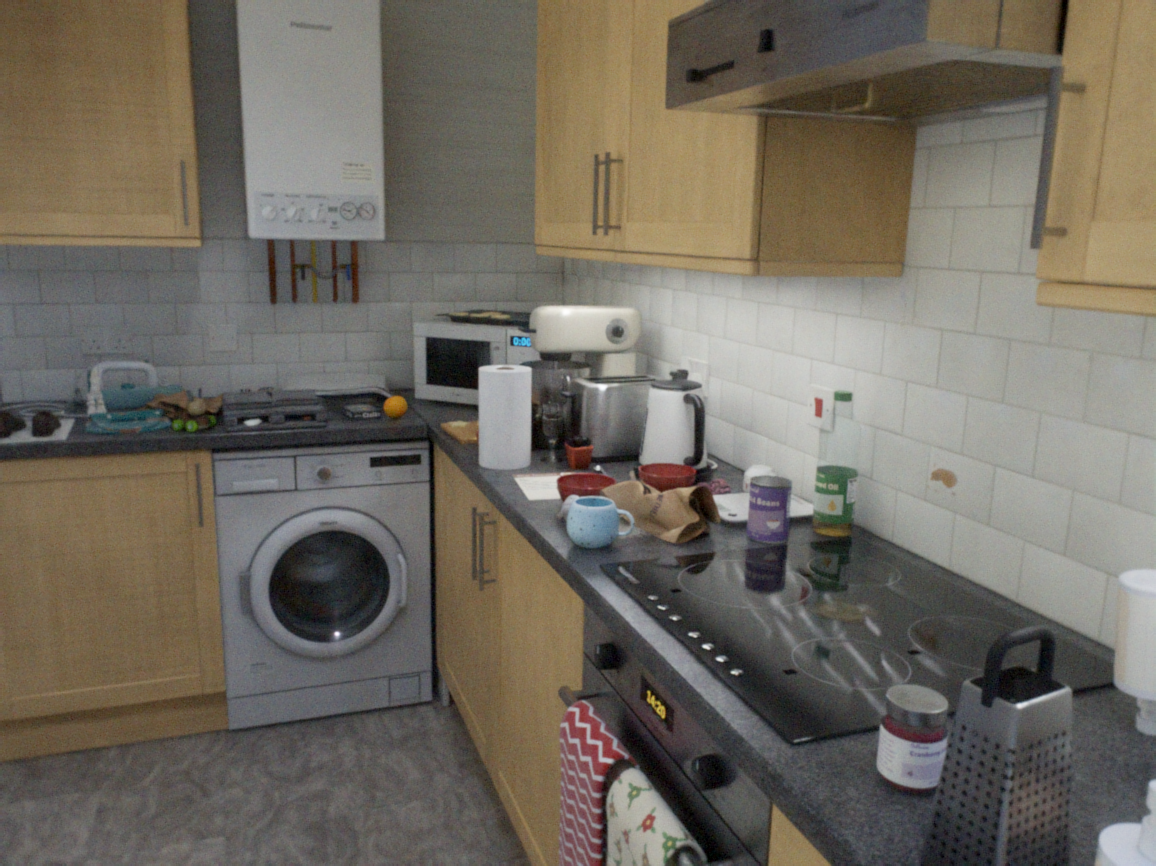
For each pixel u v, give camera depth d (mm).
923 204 1617
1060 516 1379
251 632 2711
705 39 1321
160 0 2537
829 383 1900
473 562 2189
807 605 1423
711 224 1681
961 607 1428
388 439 2776
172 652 2628
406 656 2887
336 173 2801
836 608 1412
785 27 1133
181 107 2602
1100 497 1313
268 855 2233
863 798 948
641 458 2161
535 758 1936
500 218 3286
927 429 1636
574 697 1515
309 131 2752
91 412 2656
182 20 2560
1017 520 1456
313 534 2678
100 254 2888
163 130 2603
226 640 2692
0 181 2500
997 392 1481
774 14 1154
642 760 1383
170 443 2490
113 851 2236
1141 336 1240
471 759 2655
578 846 1419
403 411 2764
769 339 2105
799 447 2015
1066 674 1214
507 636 2097
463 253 3261
